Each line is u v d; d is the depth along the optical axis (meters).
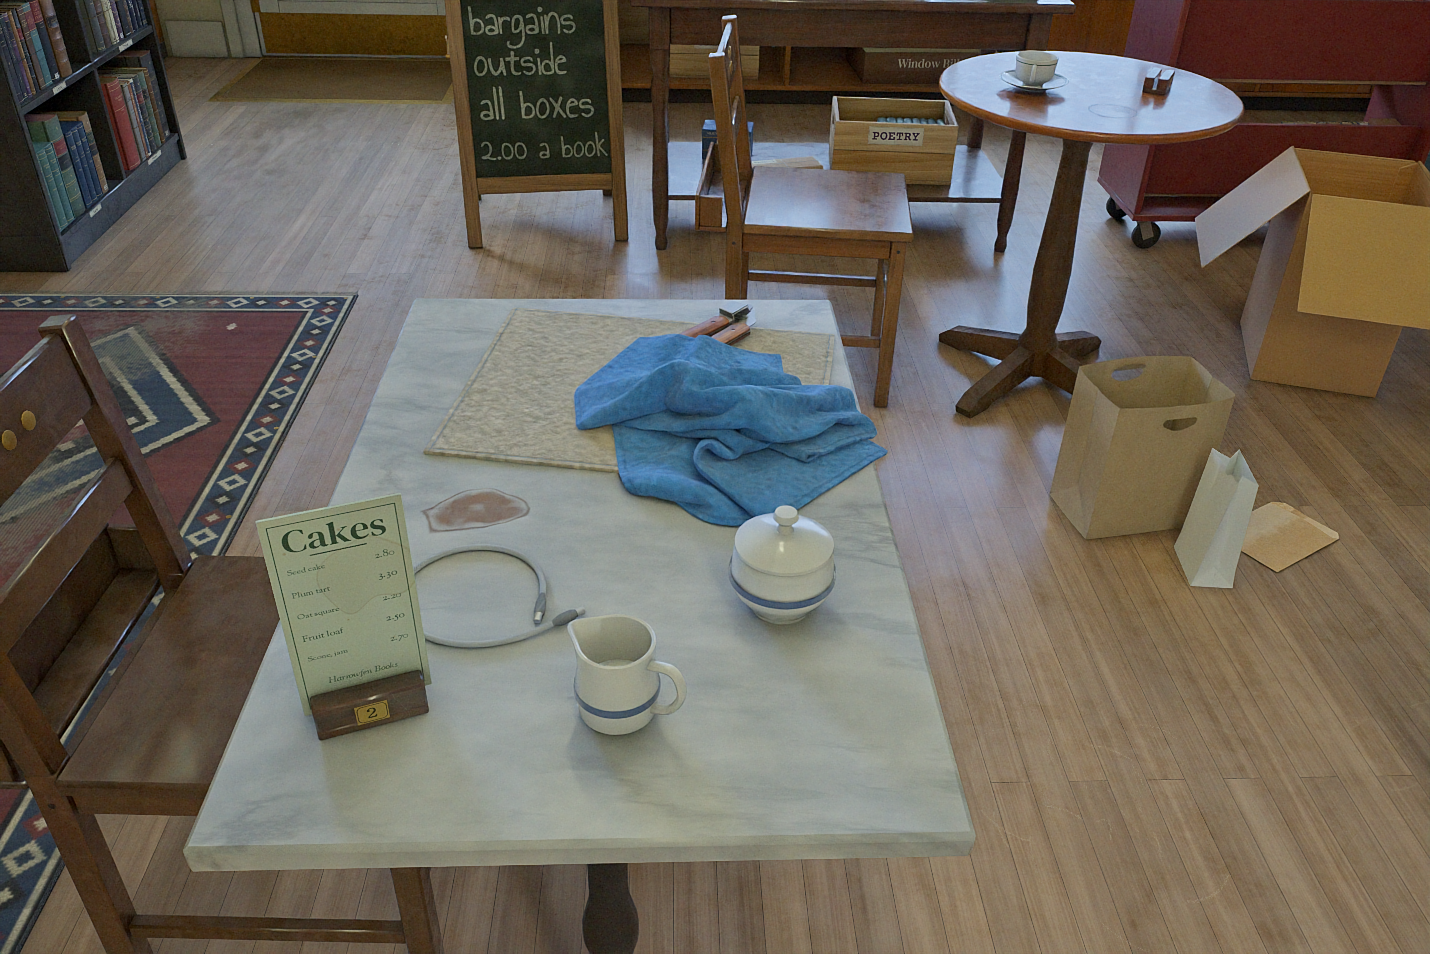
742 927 1.620
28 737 1.203
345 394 2.814
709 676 1.017
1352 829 1.790
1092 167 4.351
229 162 4.159
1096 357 3.074
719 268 3.493
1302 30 3.360
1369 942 1.625
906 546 2.363
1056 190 2.676
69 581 1.427
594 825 0.880
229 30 5.253
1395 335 2.830
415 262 3.474
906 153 3.583
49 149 3.284
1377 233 2.659
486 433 1.333
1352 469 2.648
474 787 0.907
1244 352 3.120
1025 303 3.342
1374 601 2.254
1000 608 2.208
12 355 2.924
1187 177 3.614
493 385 1.426
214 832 0.866
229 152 4.248
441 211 3.819
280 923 1.404
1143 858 1.735
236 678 1.362
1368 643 2.151
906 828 0.885
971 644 2.121
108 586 1.519
